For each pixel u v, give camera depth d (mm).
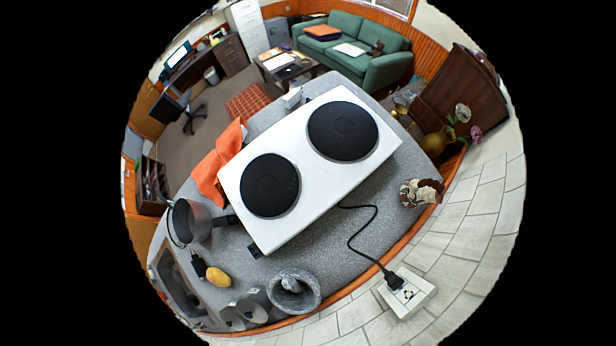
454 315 52
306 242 372
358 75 1290
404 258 274
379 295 217
